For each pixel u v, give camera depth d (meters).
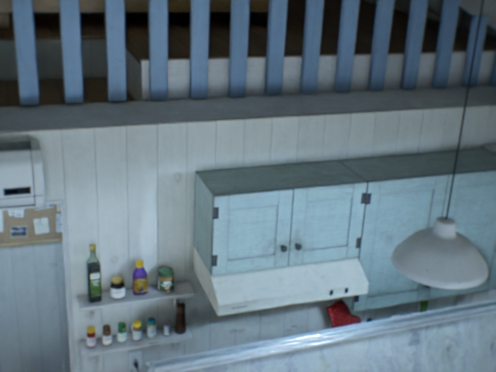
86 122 3.087
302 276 3.244
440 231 2.246
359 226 3.303
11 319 4.548
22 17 3.112
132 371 3.566
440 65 3.944
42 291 4.549
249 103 3.516
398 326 2.958
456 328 3.135
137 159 3.149
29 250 4.414
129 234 3.274
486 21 3.938
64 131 2.990
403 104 3.633
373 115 3.481
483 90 4.018
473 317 3.148
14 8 3.087
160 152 3.173
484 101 3.771
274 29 3.532
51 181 3.052
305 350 2.863
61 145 3.008
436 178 3.351
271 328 3.765
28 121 3.063
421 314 3.015
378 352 3.016
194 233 3.372
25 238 4.362
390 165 3.458
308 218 3.198
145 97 3.478
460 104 3.686
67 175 3.067
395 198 3.323
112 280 3.251
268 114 3.339
